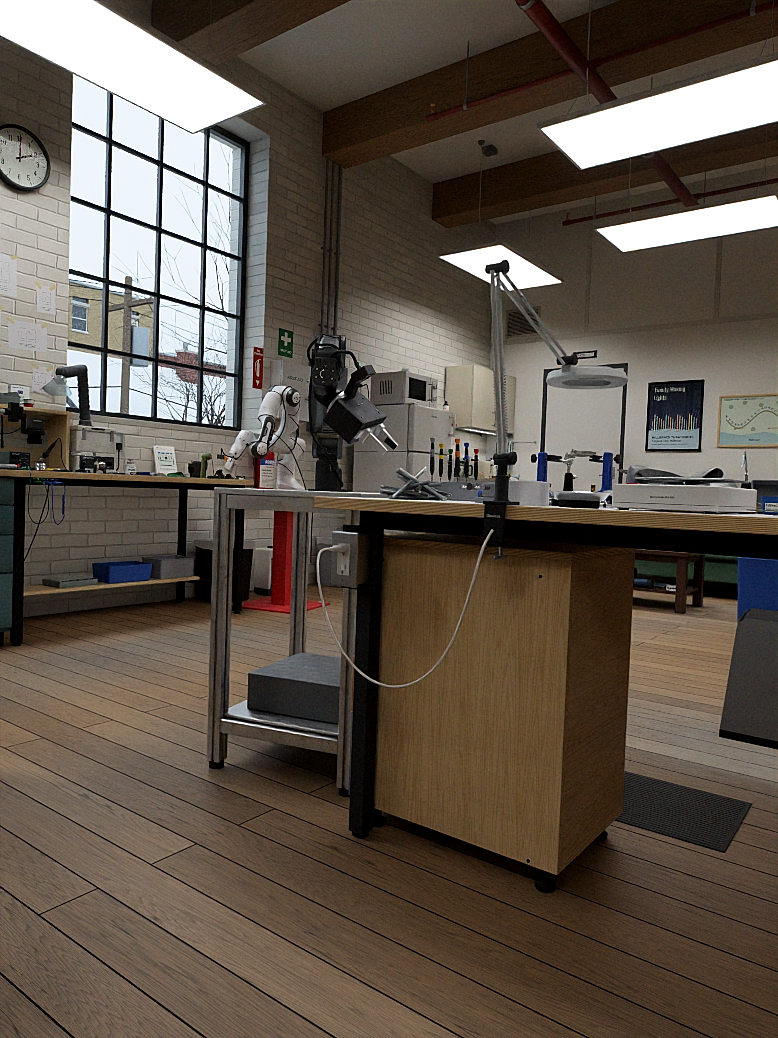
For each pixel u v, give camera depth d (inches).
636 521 45.89
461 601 59.09
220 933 49.33
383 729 63.94
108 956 46.53
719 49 165.10
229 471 171.99
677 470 268.29
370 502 58.65
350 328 240.16
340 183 230.30
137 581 167.32
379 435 68.89
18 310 154.18
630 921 52.49
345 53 194.04
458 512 53.71
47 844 60.47
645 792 75.48
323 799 71.18
